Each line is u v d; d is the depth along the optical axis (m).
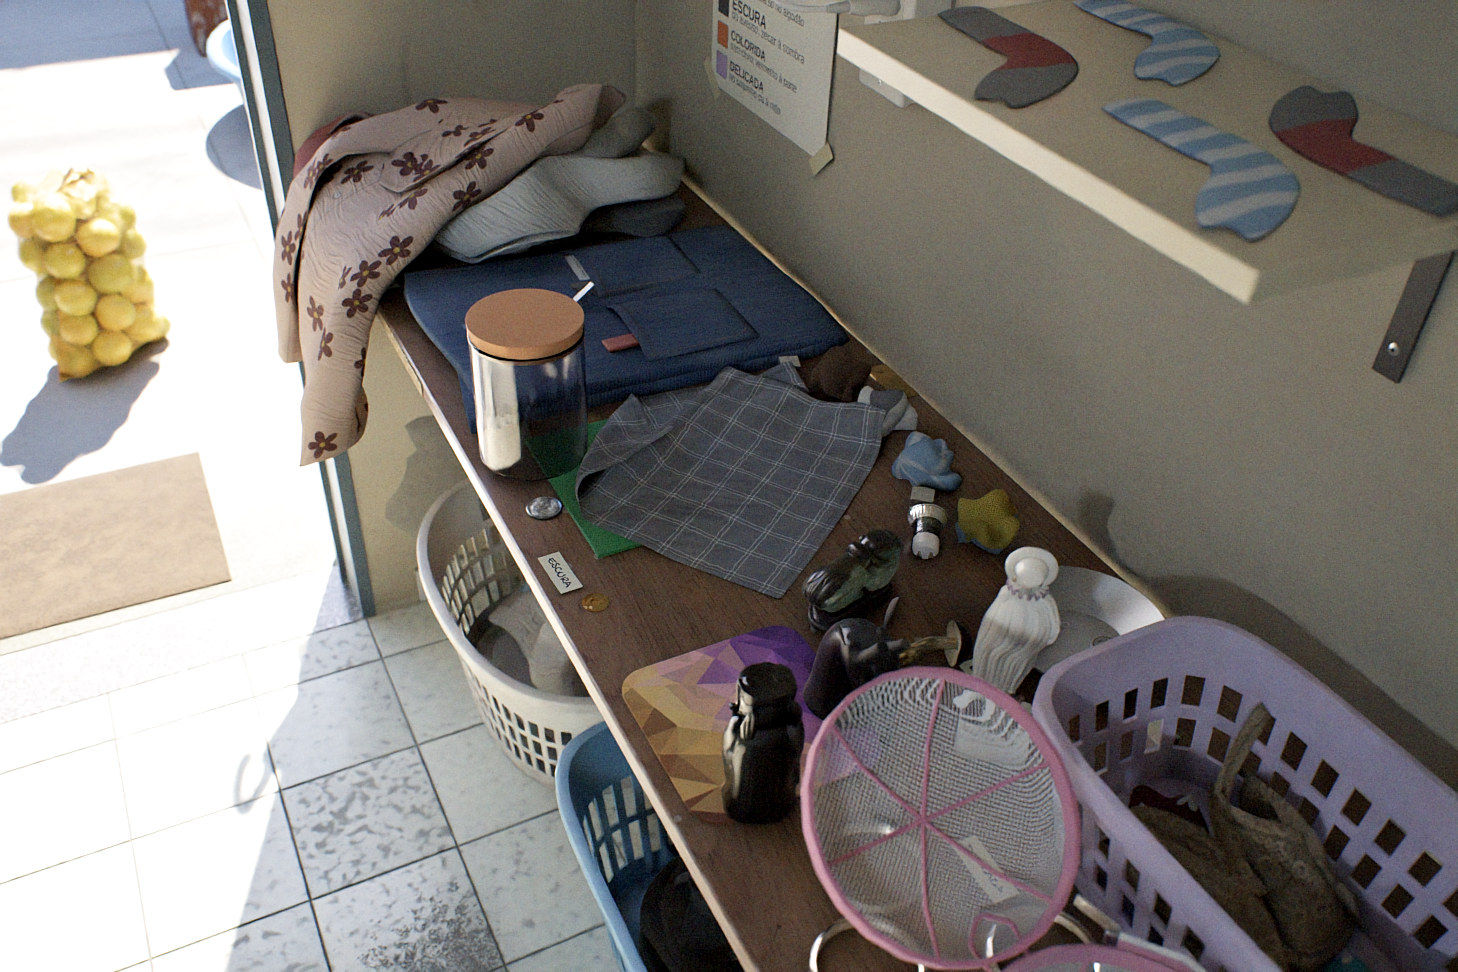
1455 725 0.812
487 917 1.631
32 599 2.061
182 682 1.935
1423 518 0.796
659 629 0.983
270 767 1.812
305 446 1.402
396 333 1.323
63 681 1.927
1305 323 0.840
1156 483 1.009
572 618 0.990
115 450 2.401
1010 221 1.090
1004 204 1.092
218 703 1.904
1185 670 0.842
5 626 2.010
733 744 0.795
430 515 1.871
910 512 1.075
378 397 1.844
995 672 0.852
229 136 3.612
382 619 2.061
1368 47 0.750
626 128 1.561
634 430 1.182
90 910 1.617
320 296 1.406
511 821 1.752
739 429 1.194
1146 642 0.820
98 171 2.488
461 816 1.756
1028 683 0.952
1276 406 0.880
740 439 1.185
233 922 1.611
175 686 1.928
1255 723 0.811
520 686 1.604
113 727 1.862
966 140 1.118
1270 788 0.802
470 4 1.586
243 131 3.644
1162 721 0.858
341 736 1.862
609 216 1.498
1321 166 0.669
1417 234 0.610
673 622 0.990
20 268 2.952
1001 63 0.782
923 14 1.081
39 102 3.763
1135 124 0.700
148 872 1.665
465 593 1.974
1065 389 1.081
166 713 1.885
